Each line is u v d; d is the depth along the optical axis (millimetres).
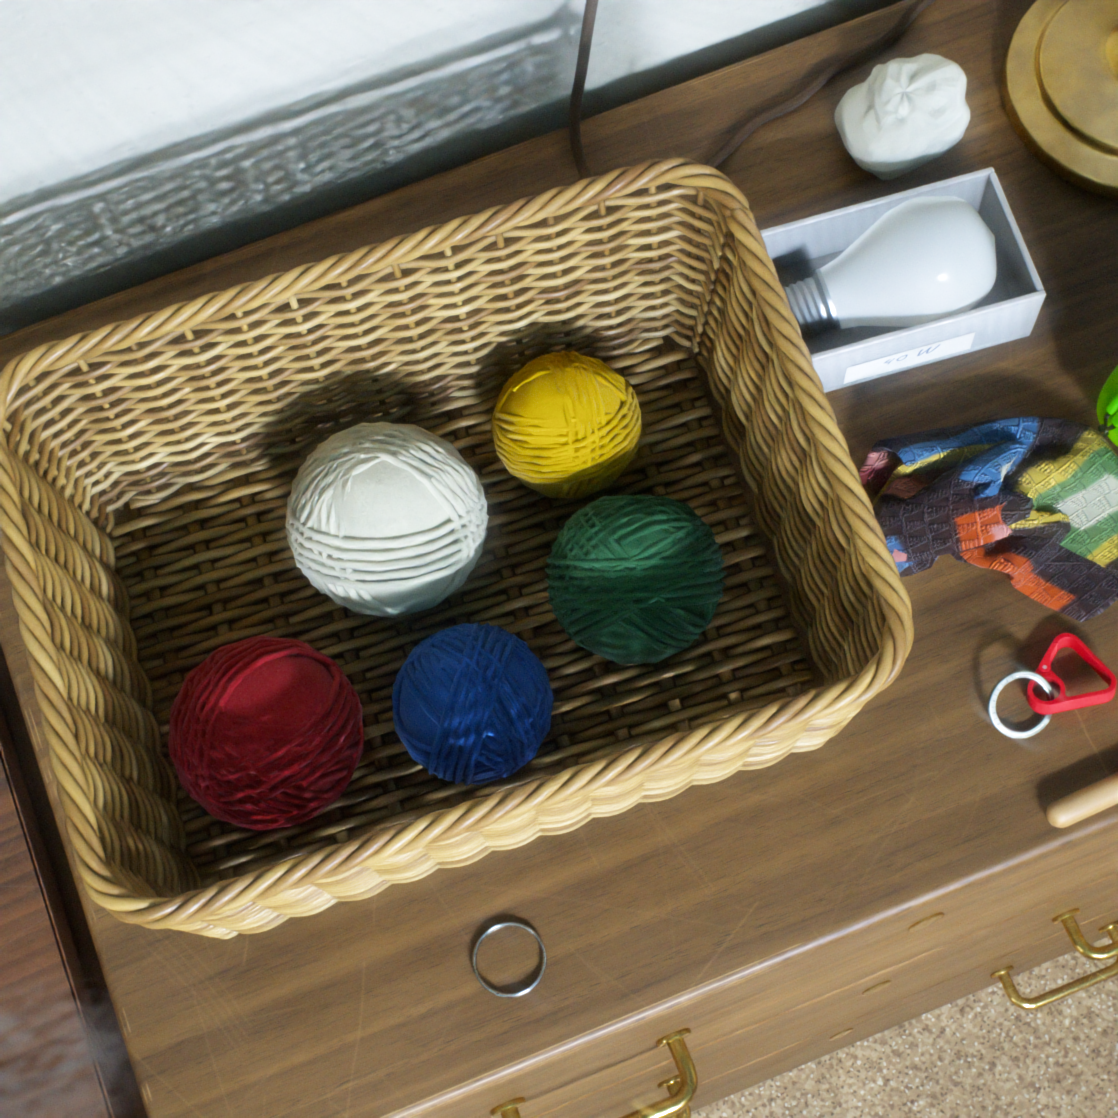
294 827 819
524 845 819
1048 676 822
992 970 1312
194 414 831
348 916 812
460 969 803
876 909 803
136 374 904
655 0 916
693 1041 965
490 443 877
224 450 860
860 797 820
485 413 882
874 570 720
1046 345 887
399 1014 798
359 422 878
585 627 796
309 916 813
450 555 801
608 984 798
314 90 877
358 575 791
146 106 842
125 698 807
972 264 842
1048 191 914
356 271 774
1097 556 836
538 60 923
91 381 789
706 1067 1130
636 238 819
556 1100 966
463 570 809
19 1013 835
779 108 931
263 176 922
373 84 890
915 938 931
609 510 794
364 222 926
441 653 782
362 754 829
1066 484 840
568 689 836
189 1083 792
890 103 895
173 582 861
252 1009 801
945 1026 1566
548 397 817
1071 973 1575
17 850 860
